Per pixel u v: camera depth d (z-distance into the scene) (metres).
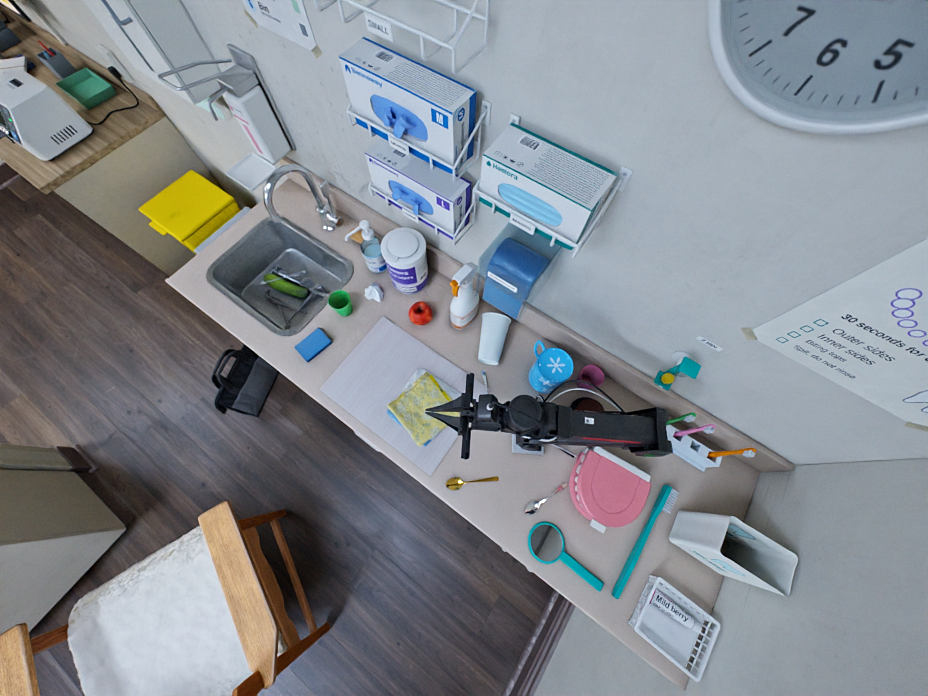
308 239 1.204
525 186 0.539
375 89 0.598
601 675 1.035
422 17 0.547
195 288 1.130
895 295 0.455
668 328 0.754
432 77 0.570
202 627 1.174
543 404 0.723
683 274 0.626
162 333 2.018
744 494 0.919
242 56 0.895
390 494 1.713
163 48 0.907
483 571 1.597
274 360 1.042
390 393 1.005
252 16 0.773
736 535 0.812
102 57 1.561
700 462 0.926
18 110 1.338
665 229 0.579
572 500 0.900
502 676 1.457
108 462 1.752
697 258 0.585
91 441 1.789
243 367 1.742
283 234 1.293
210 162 1.816
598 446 0.812
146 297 2.104
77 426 1.816
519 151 0.540
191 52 0.957
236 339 2.009
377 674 1.454
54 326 2.026
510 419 0.641
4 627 1.300
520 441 0.827
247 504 1.688
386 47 0.598
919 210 0.382
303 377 1.023
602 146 0.535
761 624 0.705
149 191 1.759
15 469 1.444
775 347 0.627
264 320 1.086
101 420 1.829
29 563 1.242
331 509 1.685
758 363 0.681
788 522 0.783
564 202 0.518
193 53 0.962
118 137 1.550
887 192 0.386
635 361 0.922
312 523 1.661
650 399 0.986
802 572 0.693
